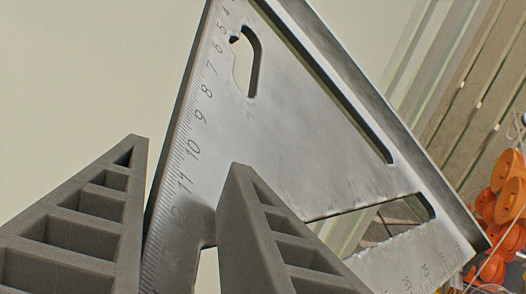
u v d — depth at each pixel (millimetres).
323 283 86
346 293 87
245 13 196
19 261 66
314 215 171
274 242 94
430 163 266
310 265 98
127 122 386
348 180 203
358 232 463
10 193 395
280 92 190
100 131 384
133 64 361
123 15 340
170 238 117
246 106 167
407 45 390
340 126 219
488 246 297
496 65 2123
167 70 370
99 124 381
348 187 200
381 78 412
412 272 214
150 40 354
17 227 70
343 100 239
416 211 284
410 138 258
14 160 380
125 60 358
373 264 189
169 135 135
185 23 353
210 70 160
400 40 396
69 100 364
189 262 119
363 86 244
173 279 112
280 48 206
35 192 400
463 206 281
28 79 347
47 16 327
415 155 264
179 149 133
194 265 119
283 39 233
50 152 384
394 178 243
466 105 2249
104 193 91
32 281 67
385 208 2171
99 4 331
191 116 143
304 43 228
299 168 177
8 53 333
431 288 223
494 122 2116
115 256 77
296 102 196
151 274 108
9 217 408
